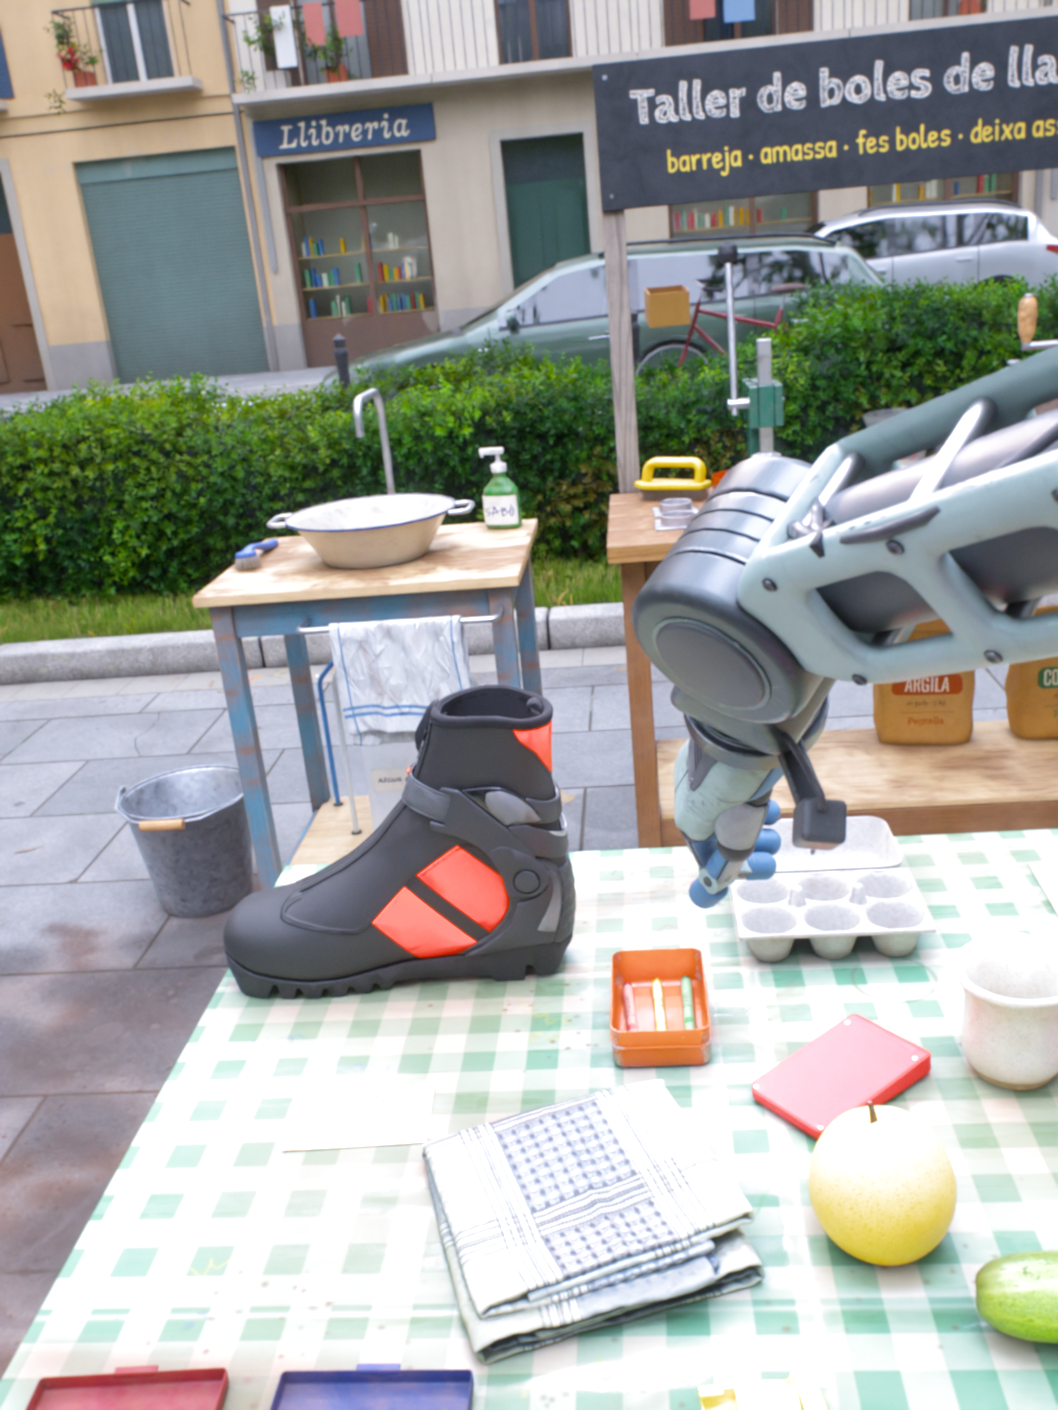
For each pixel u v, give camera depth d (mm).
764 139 2361
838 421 4744
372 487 4896
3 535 5016
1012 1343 656
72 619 4863
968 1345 657
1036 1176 768
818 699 528
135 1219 801
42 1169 1954
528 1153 799
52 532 4981
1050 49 2278
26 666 4464
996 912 1064
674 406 4834
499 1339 681
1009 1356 648
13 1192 1911
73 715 4098
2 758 3771
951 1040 903
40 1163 1968
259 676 4318
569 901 1013
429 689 2213
